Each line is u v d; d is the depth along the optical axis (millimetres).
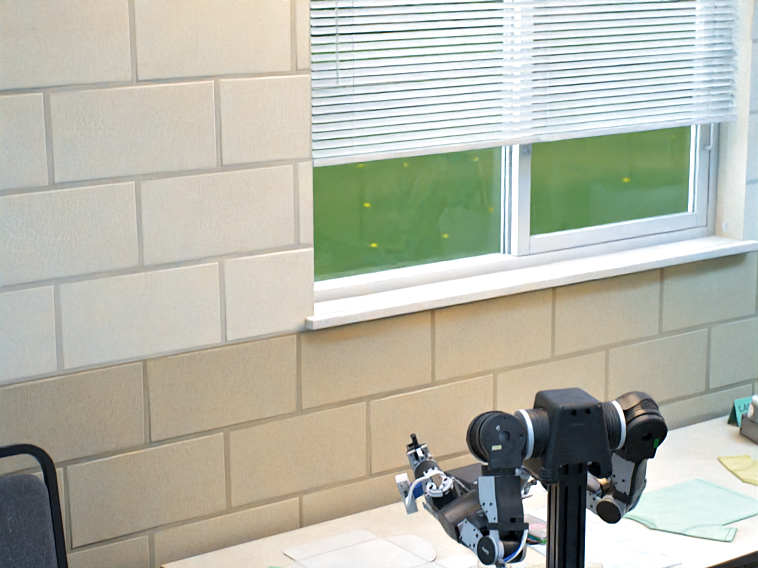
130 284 3495
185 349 3608
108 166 3413
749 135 4594
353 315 3823
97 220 3421
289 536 3800
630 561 3637
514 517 3116
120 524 3586
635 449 3226
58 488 3478
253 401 3740
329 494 3923
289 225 3714
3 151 3268
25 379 3388
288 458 3831
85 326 3448
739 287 4685
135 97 3422
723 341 4684
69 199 3374
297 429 3831
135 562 3629
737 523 3869
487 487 3131
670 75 4396
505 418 3124
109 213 3435
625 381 4470
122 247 3467
